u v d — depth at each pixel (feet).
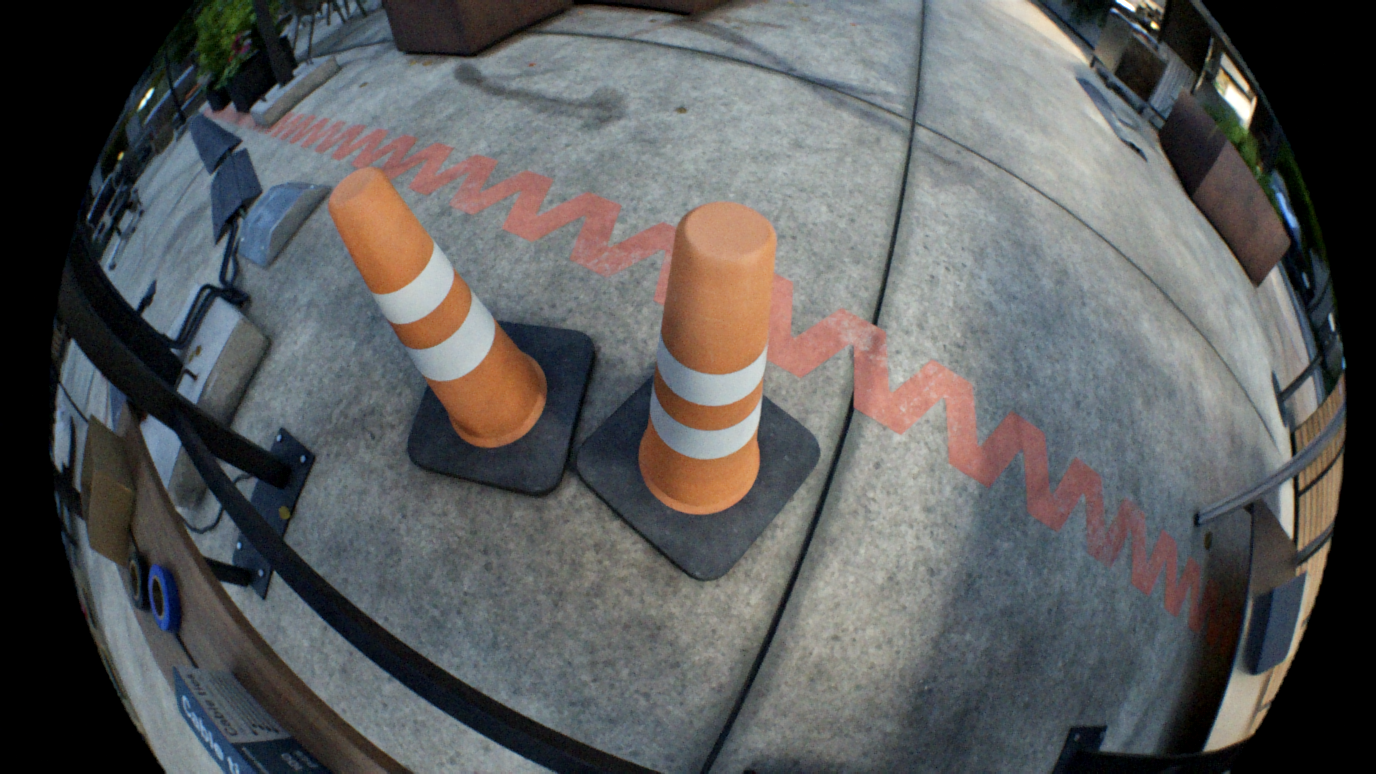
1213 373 2.739
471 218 2.887
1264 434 2.484
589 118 3.374
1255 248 3.393
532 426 2.230
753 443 1.784
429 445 2.167
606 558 2.069
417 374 2.401
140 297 2.810
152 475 0.681
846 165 3.213
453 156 3.204
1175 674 1.595
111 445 0.568
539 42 4.169
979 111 3.947
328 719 0.554
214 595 0.594
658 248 2.777
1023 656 1.855
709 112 3.431
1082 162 3.885
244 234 2.766
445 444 2.174
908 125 3.578
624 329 2.543
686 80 3.673
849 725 1.765
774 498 2.133
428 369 1.628
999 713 1.730
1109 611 1.908
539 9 4.227
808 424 2.359
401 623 1.861
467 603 1.939
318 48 5.877
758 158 3.181
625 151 3.175
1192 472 2.280
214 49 3.688
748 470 2.013
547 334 2.436
